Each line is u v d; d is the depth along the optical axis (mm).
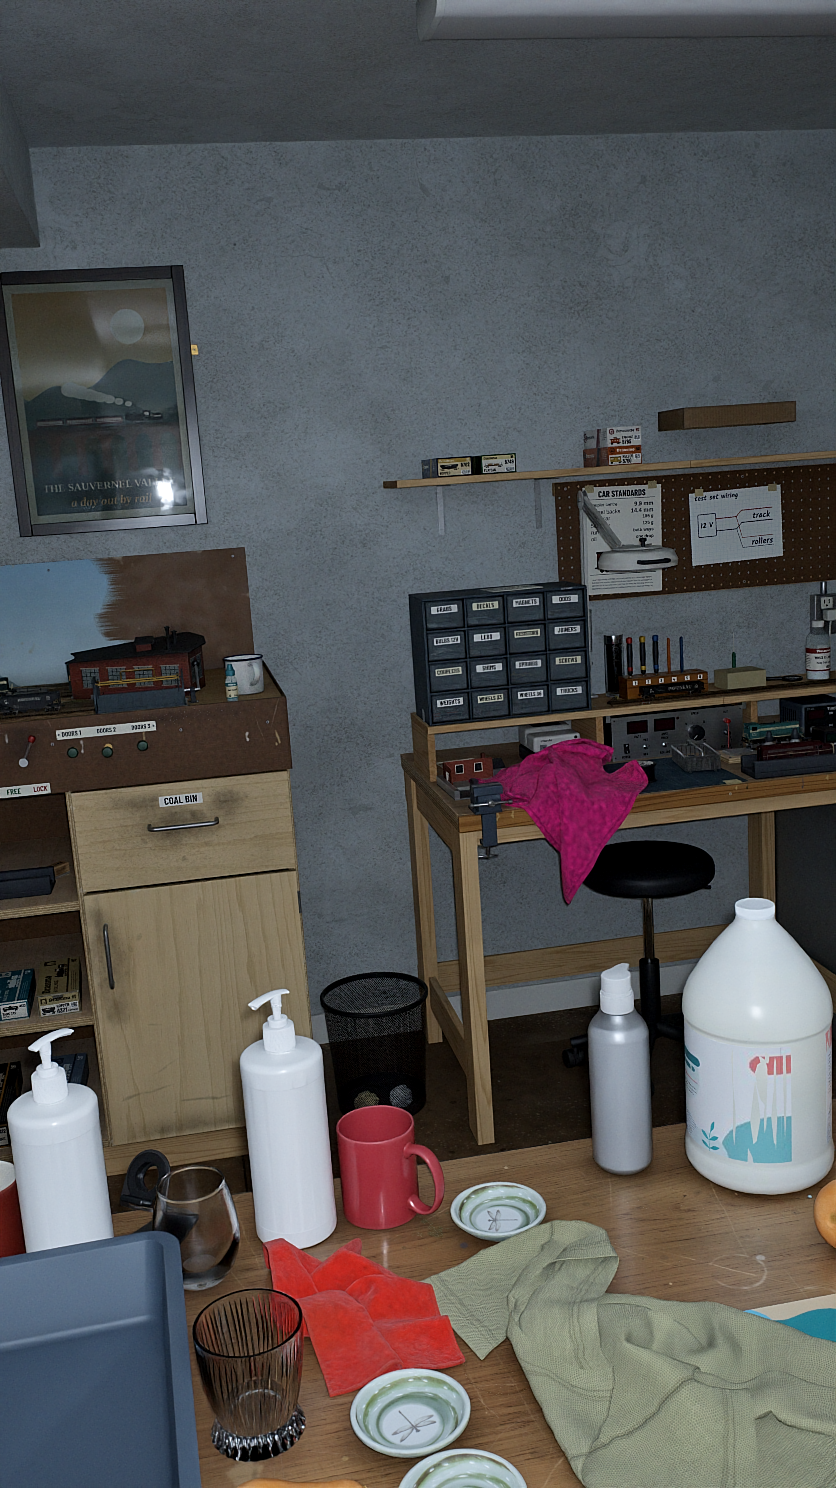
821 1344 1089
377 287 3210
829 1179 1361
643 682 3209
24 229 2839
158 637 3208
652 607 3494
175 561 3230
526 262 3266
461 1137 2984
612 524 3408
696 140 3290
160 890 2764
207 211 3105
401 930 3528
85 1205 1213
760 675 3270
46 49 2365
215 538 3248
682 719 3184
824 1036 1321
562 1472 989
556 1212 1335
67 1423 1072
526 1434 1030
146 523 3191
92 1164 1216
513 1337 1110
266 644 3319
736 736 3219
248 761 2733
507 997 3610
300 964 2852
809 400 3470
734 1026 1303
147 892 2760
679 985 3702
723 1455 979
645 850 3249
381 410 3266
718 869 3672
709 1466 974
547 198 3247
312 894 3463
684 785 2883
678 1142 1456
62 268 3069
